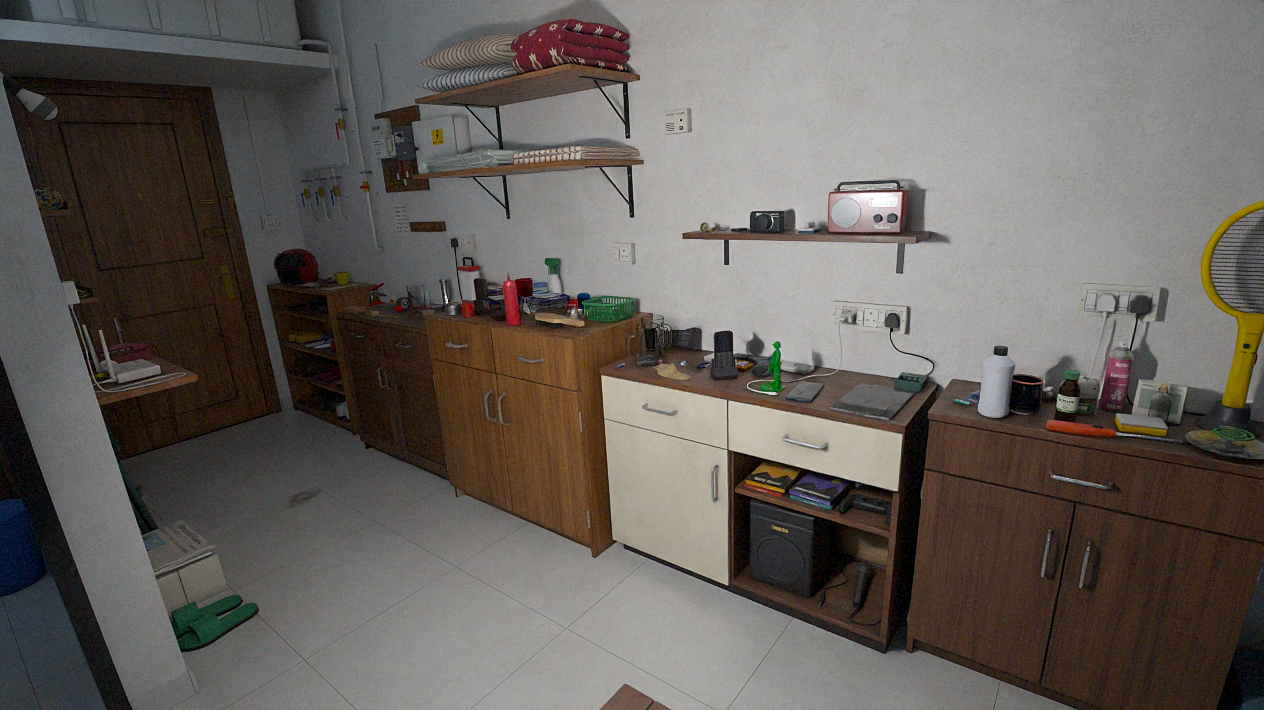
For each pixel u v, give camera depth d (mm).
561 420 2250
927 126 1680
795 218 1987
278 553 2504
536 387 2290
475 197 2946
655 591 2158
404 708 1710
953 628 1683
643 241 2391
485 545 2494
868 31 1709
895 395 1727
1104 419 1460
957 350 1783
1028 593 1534
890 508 1732
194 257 3688
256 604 2153
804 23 1810
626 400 2123
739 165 2060
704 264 2246
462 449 2725
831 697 1672
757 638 1908
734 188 2093
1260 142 1281
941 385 1837
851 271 1918
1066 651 1511
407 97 3075
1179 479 1279
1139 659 1411
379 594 2215
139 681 1672
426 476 3132
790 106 1901
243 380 4007
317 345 3903
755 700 1678
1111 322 1534
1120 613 1413
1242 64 1266
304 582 2304
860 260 1892
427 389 2899
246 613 2107
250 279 3941
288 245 4113
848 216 1756
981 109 1591
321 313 3755
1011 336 1686
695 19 2019
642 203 2347
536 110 2559
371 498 2930
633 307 2510
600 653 1882
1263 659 1453
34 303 1400
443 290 3037
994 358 1480
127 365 1878
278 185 4009
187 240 3646
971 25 1555
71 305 1666
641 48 2174
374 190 3480
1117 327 1529
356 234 3729
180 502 2978
